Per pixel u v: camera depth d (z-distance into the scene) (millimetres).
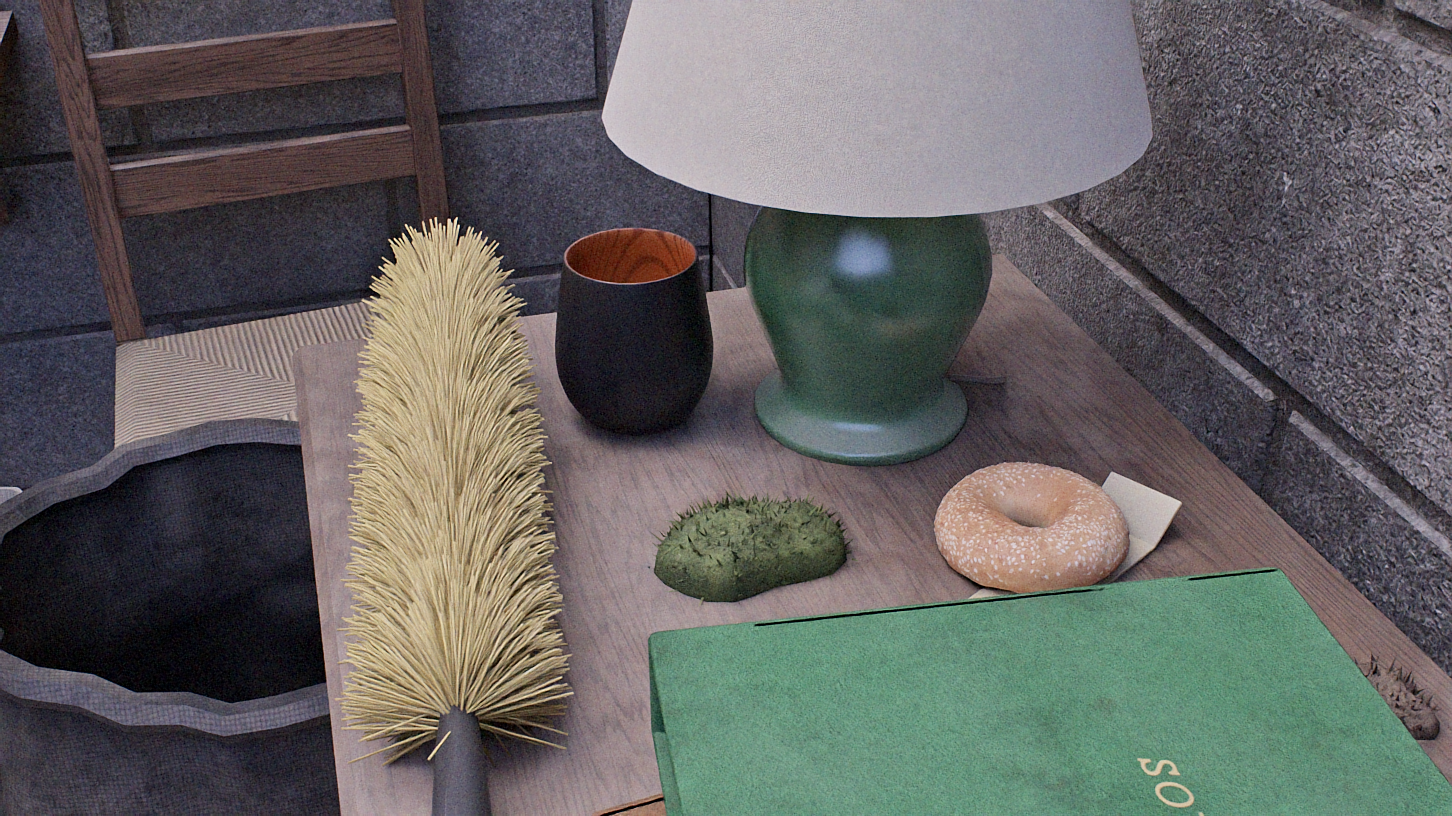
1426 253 681
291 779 1059
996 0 618
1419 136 674
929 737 483
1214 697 499
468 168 1765
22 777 1050
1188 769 471
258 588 1351
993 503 714
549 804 580
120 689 1007
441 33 1681
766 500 722
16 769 1052
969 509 701
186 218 1702
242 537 1320
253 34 1626
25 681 991
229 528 1311
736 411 828
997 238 1103
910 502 753
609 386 771
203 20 1606
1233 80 800
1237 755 476
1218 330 858
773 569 690
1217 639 524
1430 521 712
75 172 1644
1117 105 667
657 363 767
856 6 614
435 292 745
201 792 1060
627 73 696
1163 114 869
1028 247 1058
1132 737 483
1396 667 646
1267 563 709
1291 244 774
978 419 820
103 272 1565
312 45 1566
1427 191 674
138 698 1006
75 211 1664
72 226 1671
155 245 1707
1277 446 820
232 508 1304
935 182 629
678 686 504
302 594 1370
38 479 1802
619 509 748
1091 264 975
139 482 1258
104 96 1513
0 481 1790
